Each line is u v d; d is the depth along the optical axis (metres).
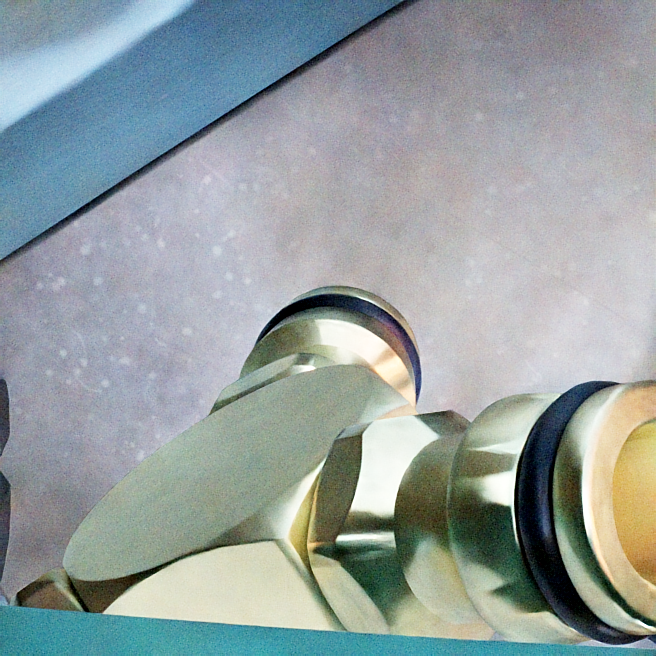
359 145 0.222
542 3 0.211
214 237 0.230
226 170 0.228
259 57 0.374
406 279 0.224
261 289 0.230
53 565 0.249
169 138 0.435
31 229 0.453
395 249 0.224
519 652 0.072
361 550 0.106
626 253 0.216
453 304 0.223
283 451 0.118
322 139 0.223
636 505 0.105
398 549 0.105
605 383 0.100
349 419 0.117
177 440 0.136
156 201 0.231
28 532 0.249
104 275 0.236
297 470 0.113
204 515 0.115
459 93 0.217
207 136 0.227
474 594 0.099
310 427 0.120
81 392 0.241
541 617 0.097
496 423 0.101
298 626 0.111
